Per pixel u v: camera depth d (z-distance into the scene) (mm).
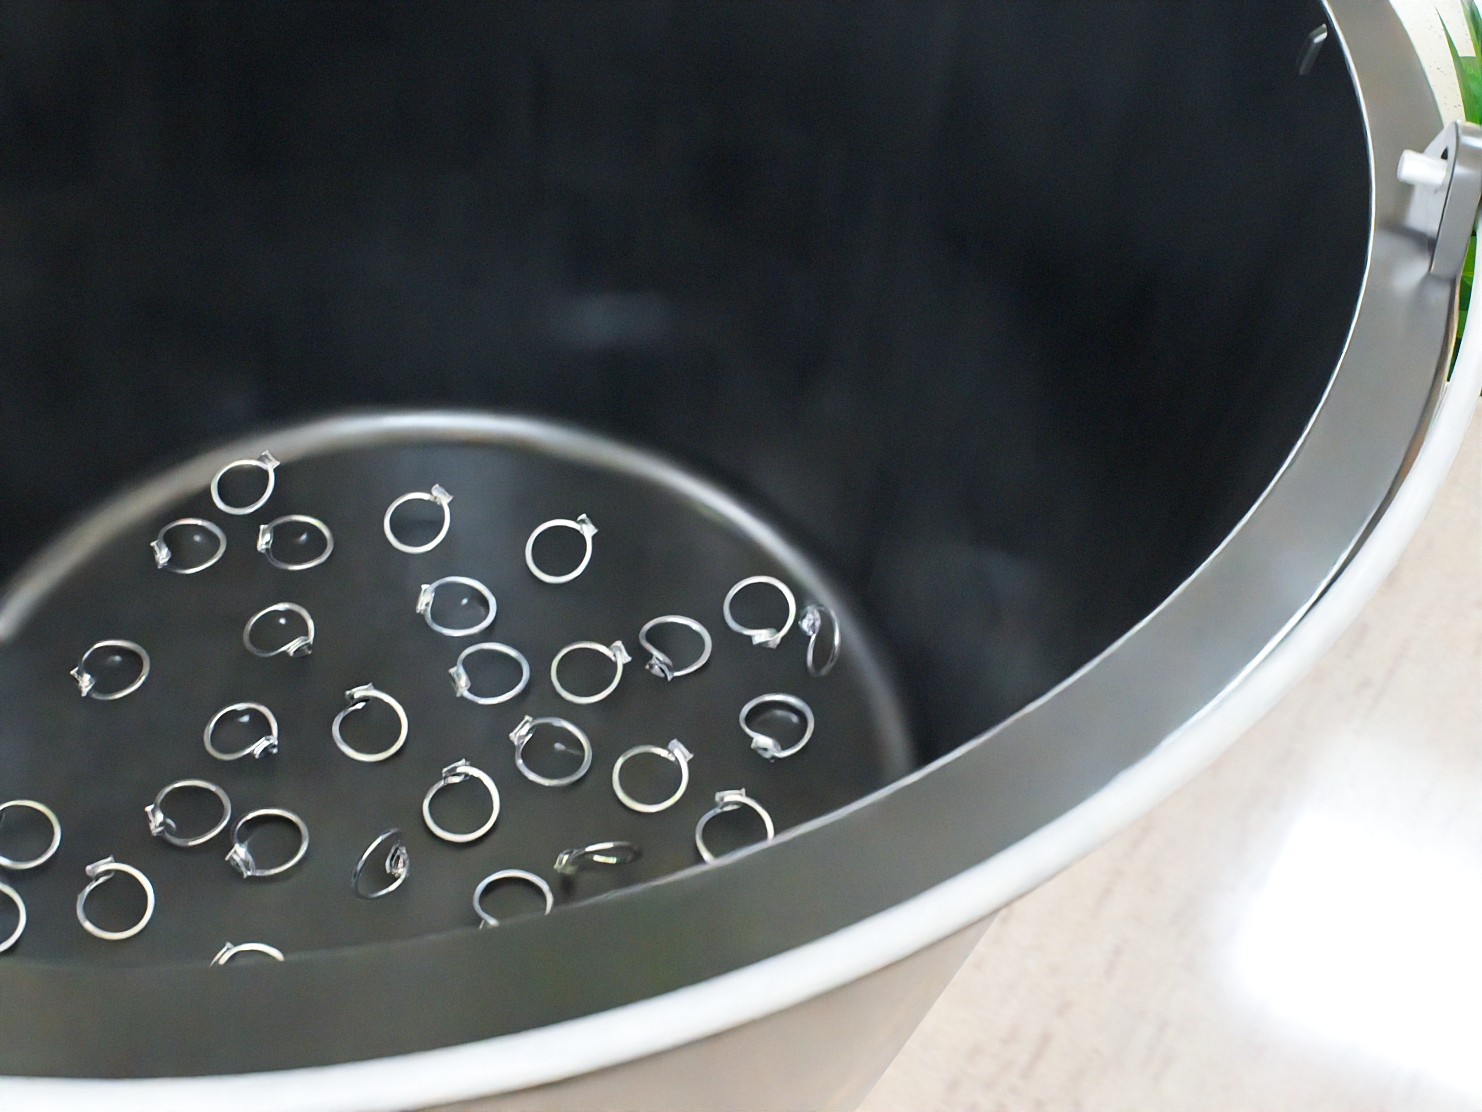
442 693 490
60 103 441
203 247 492
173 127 464
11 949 430
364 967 166
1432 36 2174
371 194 498
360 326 528
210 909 442
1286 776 494
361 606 507
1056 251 391
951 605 461
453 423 550
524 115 481
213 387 523
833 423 492
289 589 510
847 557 509
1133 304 362
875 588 501
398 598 510
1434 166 244
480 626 501
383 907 447
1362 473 215
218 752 468
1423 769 497
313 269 510
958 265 428
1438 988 452
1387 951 459
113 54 442
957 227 424
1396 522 200
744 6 438
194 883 447
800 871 176
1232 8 318
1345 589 194
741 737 487
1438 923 465
